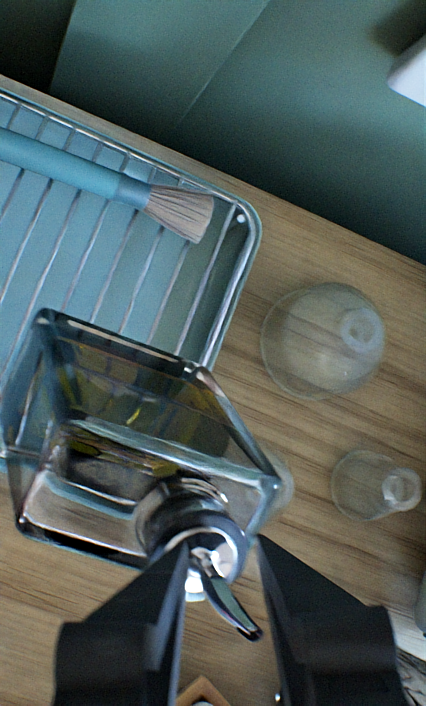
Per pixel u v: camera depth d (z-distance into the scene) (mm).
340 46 429
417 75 389
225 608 262
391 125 484
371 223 622
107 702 202
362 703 197
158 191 457
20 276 484
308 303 525
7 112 485
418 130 478
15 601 472
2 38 545
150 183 470
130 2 436
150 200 455
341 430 523
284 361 519
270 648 502
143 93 530
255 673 499
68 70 534
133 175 501
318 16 411
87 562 482
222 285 507
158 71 497
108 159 497
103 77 527
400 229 614
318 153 549
